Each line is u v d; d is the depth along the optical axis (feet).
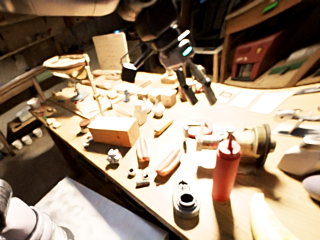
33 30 8.411
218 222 1.449
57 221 2.519
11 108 9.438
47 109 4.242
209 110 2.574
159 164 1.958
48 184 6.564
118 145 2.560
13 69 8.671
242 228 1.348
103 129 2.478
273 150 1.492
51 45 9.212
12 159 8.654
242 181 1.638
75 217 2.481
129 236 2.076
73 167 6.056
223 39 6.215
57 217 2.570
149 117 2.886
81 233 2.279
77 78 3.559
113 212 2.364
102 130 2.504
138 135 2.546
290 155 1.487
